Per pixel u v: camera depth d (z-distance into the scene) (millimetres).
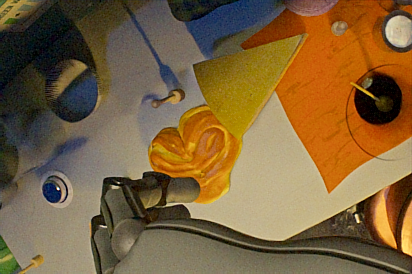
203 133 623
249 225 685
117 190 145
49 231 790
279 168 655
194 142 629
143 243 108
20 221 805
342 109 615
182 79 667
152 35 665
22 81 741
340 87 609
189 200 177
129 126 703
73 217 767
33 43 653
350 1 582
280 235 675
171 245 103
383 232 1291
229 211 689
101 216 162
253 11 620
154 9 656
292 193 658
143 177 171
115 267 114
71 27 694
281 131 644
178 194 173
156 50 668
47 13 581
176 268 99
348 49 596
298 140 640
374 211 1288
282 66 514
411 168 604
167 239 105
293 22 608
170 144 640
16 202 798
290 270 88
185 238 103
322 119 625
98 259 138
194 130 624
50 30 648
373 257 86
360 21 584
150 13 659
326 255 88
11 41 589
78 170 745
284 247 95
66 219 773
